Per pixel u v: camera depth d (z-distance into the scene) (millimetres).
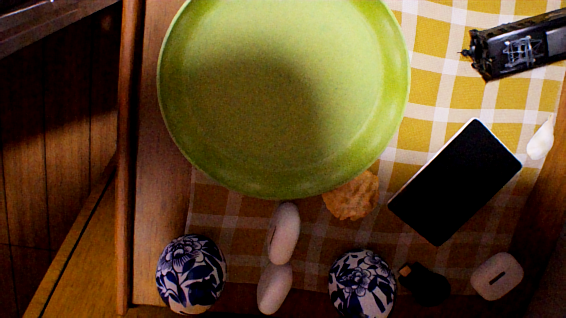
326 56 432
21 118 1216
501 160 480
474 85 456
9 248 1365
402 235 517
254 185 461
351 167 458
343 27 423
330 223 506
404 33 433
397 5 423
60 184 1295
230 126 452
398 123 434
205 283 431
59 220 1338
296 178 468
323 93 446
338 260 487
